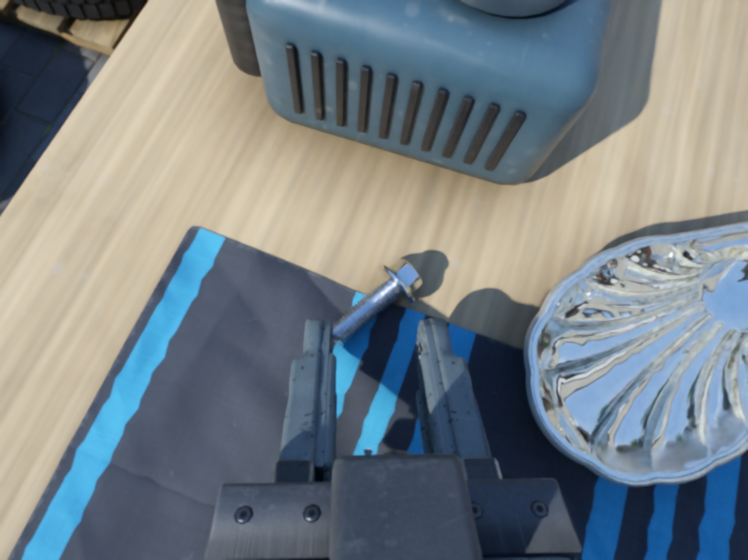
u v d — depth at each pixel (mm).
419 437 224
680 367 224
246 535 119
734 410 207
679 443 204
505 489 131
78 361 225
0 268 236
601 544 215
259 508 125
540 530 123
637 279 228
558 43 178
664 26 309
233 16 219
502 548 119
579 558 213
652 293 229
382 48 186
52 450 213
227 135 265
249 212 253
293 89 220
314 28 186
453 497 107
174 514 208
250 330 233
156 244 244
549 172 271
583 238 260
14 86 1127
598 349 222
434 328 197
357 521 102
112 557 201
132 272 239
